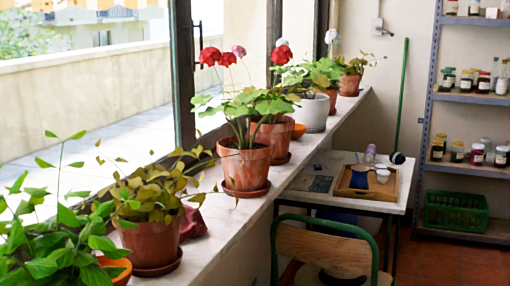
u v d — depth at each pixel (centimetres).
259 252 228.9
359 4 329.8
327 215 292.1
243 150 137.4
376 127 352.6
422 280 284.0
